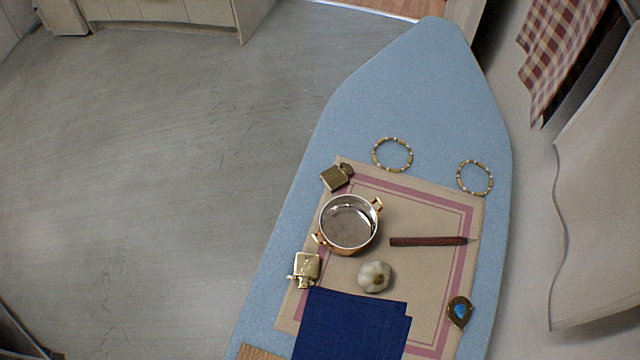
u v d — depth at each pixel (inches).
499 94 36.39
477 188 22.37
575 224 10.50
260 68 74.57
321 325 18.51
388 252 20.54
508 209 21.64
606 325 9.36
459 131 24.47
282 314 18.97
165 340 49.10
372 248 20.67
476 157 23.47
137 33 84.34
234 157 64.24
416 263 20.18
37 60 85.63
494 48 42.15
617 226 7.75
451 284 19.51
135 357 47.33
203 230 57.86
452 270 19.89
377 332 18.25
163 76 74.98
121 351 47.58
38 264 53.80
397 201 22.01
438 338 18.07
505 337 18.86
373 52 76.49
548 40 14.79
